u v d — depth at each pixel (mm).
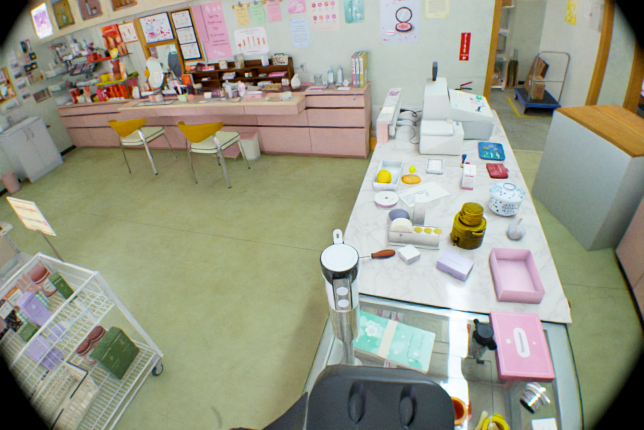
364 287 883
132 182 3575
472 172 1173
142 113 3698
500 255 896
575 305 1680
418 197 1019
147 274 2296
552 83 4108
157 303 2057
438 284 862
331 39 3104
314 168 3362
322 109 3209
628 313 1554
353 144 3339
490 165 1307
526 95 4128
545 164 2364
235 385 1560
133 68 4014
